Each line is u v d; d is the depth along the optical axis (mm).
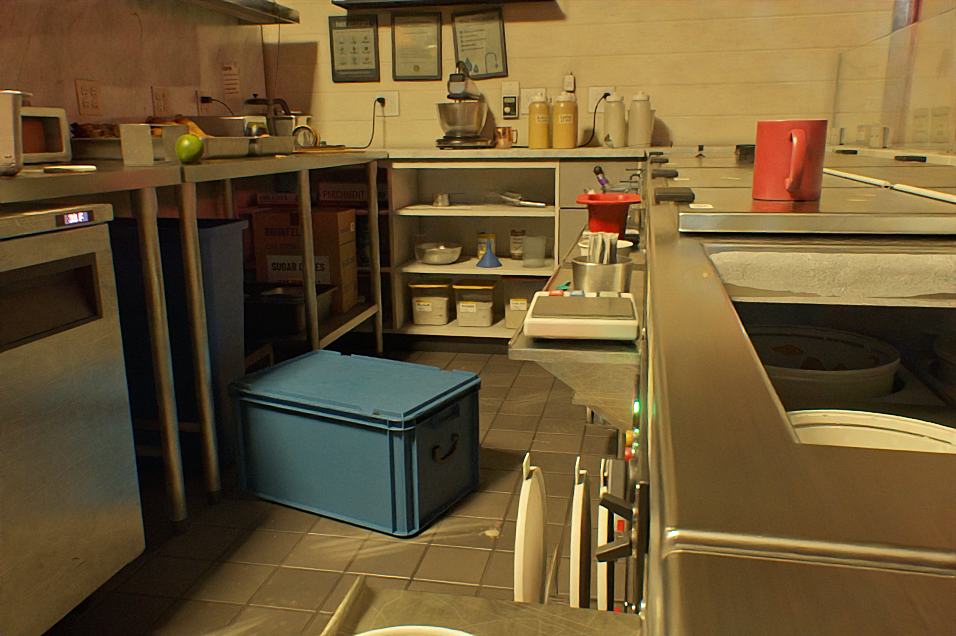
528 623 358
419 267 3590
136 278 2255
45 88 2520
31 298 1425
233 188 3642
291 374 2291
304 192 2690
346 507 2084
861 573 215
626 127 3687
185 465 2400
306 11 3843
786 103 3538
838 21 3427
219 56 3520
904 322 1184
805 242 834
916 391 995
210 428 2141
